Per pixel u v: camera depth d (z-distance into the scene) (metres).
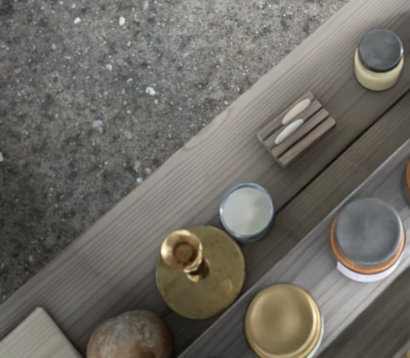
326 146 1.194
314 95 1.222
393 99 1.217
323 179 1.177
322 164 1.185
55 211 1.971
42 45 2.126
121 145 2.026
